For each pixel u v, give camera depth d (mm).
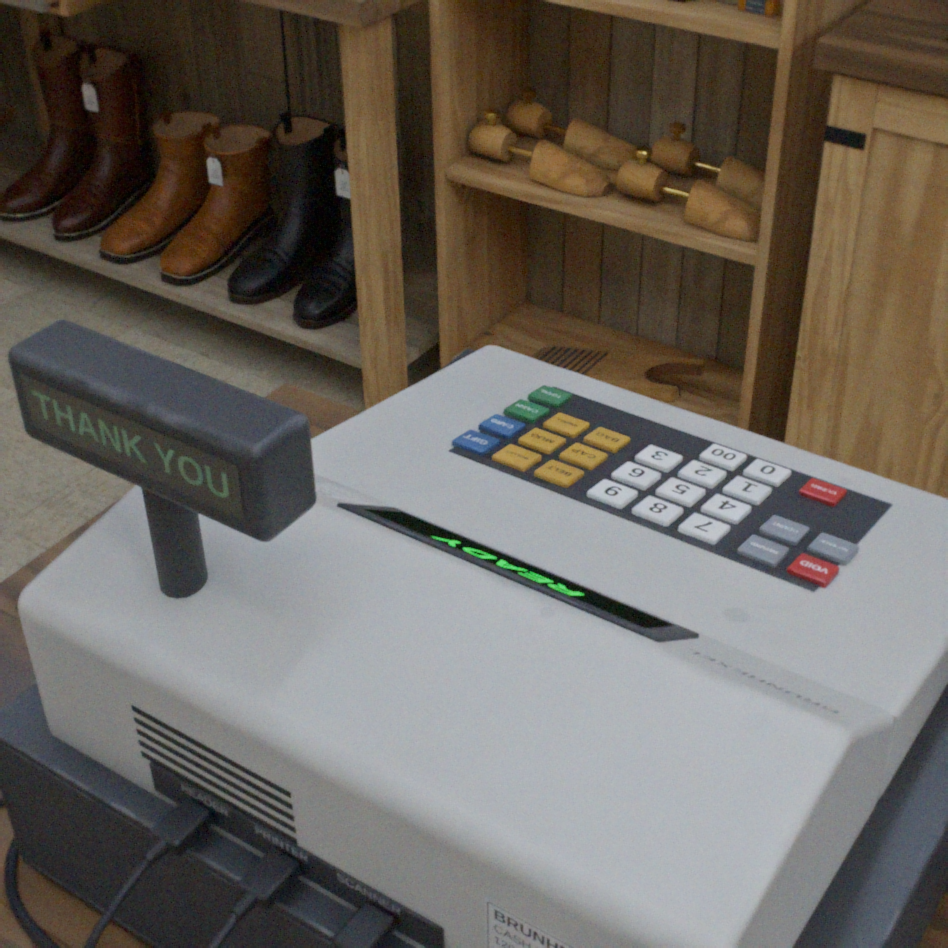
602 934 514
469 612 611
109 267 2962
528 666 588
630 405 871
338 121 2964
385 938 585
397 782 554
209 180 2935
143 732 638
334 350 2689
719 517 757
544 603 612
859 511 776
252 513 558
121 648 619
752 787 536
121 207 3131
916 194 1865
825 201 1938
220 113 3151
